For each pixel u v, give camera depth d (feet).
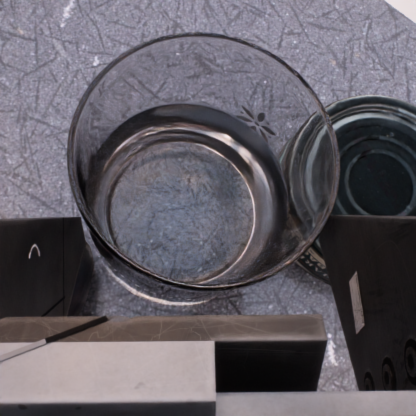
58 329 0.221
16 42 0.850
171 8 0.903
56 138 0.823
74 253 0.542
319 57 0.923
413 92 0.933
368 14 0.957
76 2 0.881
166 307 0.788
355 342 0.456
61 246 0.492
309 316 0.227
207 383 0.202
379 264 0.393
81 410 0.199
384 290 0.382
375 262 0.402
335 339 0.813
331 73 0.919
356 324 0.449
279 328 0.222
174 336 0.219
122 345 0.215
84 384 0.202
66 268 0.510
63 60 0.854
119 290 0.784
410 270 0.334
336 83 0.916
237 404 0.215
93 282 0.782
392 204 0.772
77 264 0.555
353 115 0.793
